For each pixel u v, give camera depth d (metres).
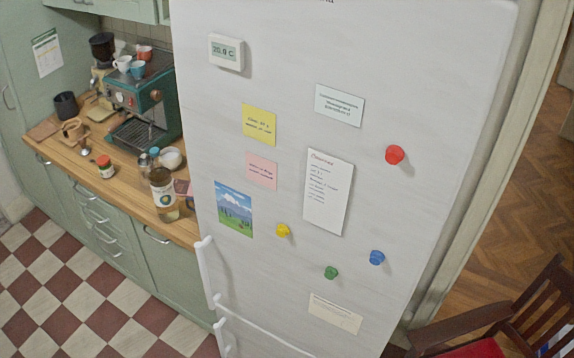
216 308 1.464
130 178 1.540
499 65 0.501
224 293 1.344
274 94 0.736
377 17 0.553
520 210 2.773
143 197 1.470
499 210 2.766
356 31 0.584
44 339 1.873
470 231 1.509
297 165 0.813
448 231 1.584
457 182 0.647
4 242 2.315
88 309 2.054
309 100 0.705
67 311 2.024
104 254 2.082
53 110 1.847
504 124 1.186
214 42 0.712
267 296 1.199
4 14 1.368
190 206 1.452
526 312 1.401
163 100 1.556
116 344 1.924
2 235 2.355
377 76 0.611
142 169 1.446
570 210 2.791
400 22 0.540
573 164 3.226
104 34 1.667
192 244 1.330
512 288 2.277
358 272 0.913
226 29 0.701
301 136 0.763
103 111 1.833
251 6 0.646
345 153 0.734
